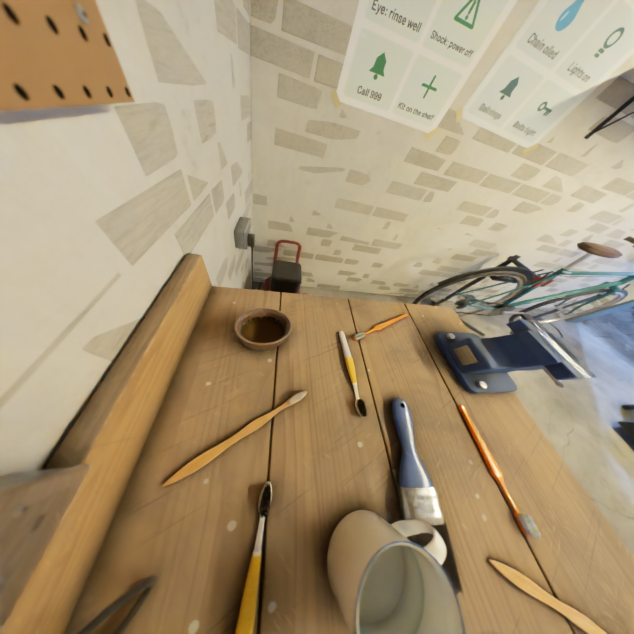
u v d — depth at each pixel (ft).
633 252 5.055
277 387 0.977
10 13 0.270
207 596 0.552
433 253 4.677
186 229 1.034
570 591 0.732
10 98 0.280
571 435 4.371
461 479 0.897
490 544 0.769
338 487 0.776
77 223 0.473
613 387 5.858
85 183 0.481
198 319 1.129
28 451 0.429
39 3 0.298
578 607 0.709
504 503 0.873
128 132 0.586
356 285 5.740
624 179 3.287
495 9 1.779
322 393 1.010
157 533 0.603
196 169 1.072
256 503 0.695
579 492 0.980
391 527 0.644
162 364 0.784
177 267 0.994
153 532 0.603
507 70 2.116
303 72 2.053
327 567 0.626
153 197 0.737
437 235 4.176
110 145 0.535
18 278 0.376
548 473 1.007
